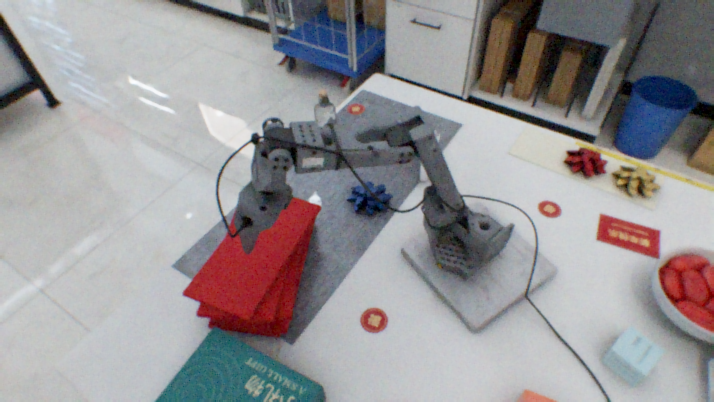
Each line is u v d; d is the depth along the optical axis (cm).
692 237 68.1
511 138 84.5
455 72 212.2
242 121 229.2
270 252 60.0
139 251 176.0
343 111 91.4
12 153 217.9
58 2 331.9
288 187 51.8
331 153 45.4
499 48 200.5
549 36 195.0
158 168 207.6
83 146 219.8
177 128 227.0
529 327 59.2
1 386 141.8
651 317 59.6
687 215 71.0
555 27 164.8
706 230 68.9
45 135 226.5
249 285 56.6
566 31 163.6
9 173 208.3
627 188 75.0
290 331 59.7
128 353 58.4
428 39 208.5
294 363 56.9
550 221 71.0
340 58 234.9
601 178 76.7
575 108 208.4
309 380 50.9
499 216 72.0
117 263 172.4
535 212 72.3
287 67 253.4
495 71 208.9
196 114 234.3
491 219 60.6
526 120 218.0
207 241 70.1
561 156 80.7
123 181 202.5
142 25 302.9
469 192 75.6
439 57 211.6
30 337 152.8
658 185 73.6
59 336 152.8
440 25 199.7
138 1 328.4
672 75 216.3
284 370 51.8
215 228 71.8
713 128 182.1
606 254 66.5
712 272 57.1
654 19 205.3
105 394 54.9
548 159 80.2
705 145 188.6
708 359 55.6
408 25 209.6
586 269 64.9
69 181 203.5
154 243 178.4
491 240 56.9
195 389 50.6
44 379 143.0
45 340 151.9
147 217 187.7
